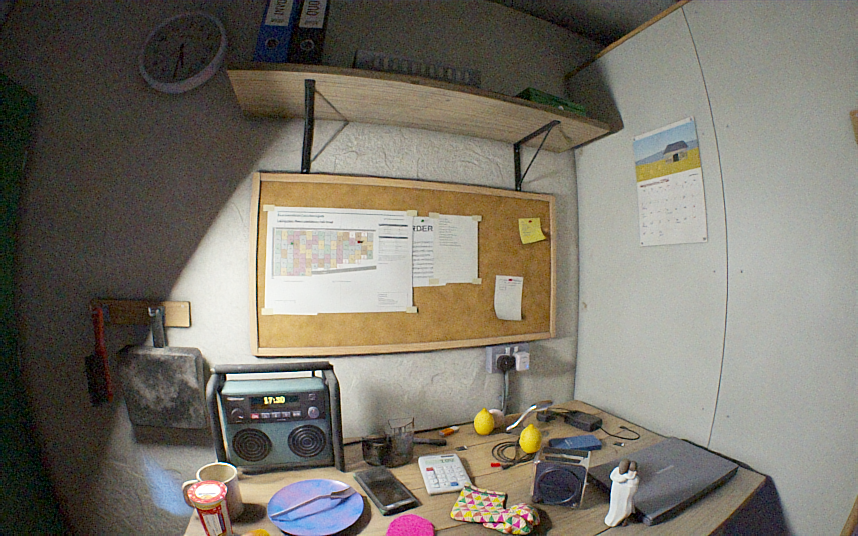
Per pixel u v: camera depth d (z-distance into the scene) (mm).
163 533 734
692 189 794
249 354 885
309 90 755
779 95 515
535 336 1168
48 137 642
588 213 1215
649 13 1132
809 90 438
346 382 976
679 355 830
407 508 605
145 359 702
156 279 796
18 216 607
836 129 397
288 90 764
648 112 918
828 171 432
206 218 850
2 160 490
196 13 775
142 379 701
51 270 662
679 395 812
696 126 762
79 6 631
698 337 776
